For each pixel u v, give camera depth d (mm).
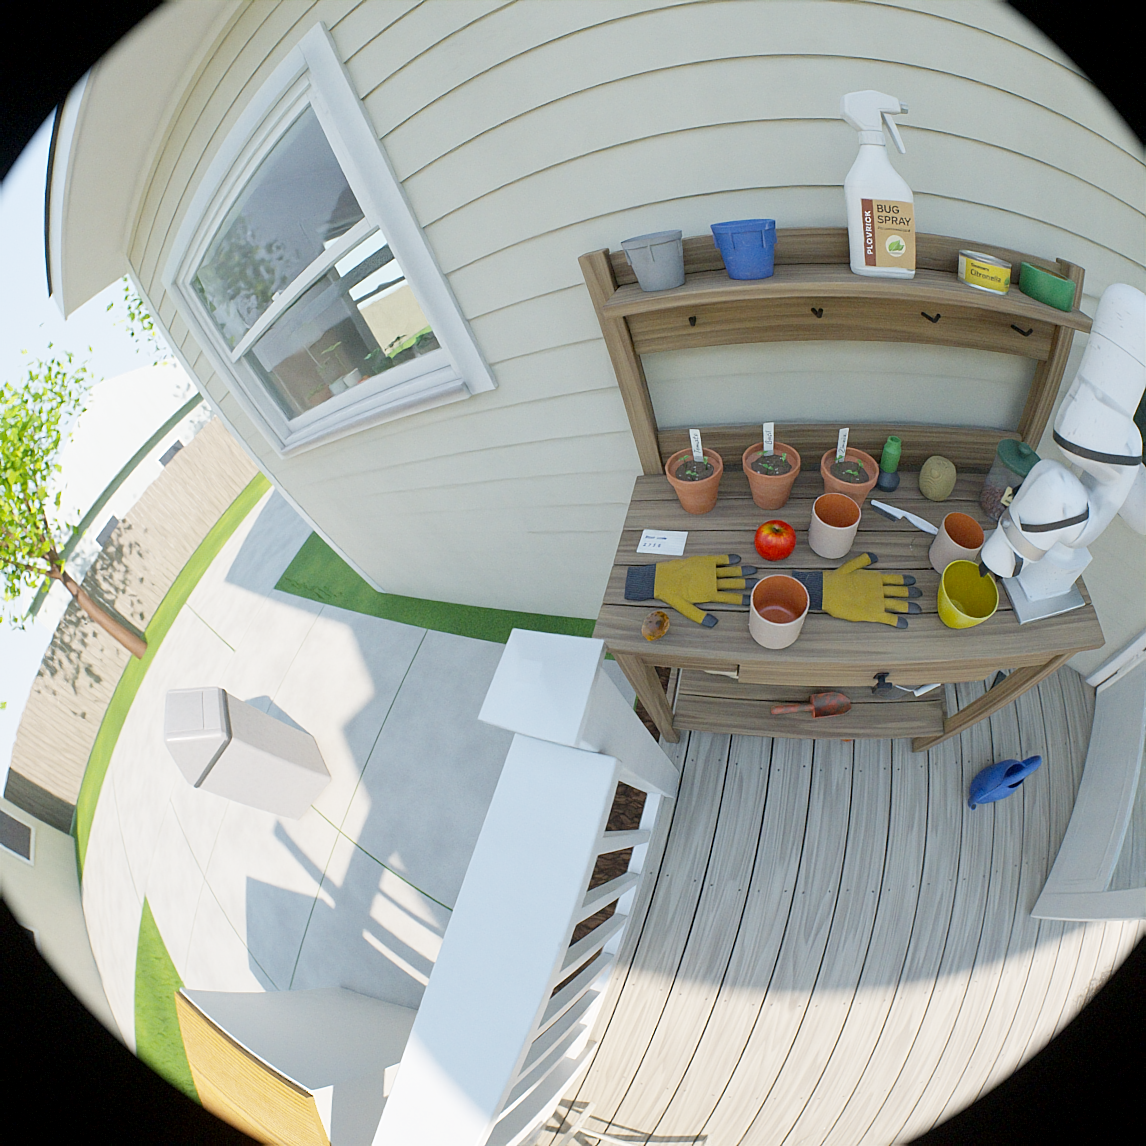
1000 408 454
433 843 1112
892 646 417
